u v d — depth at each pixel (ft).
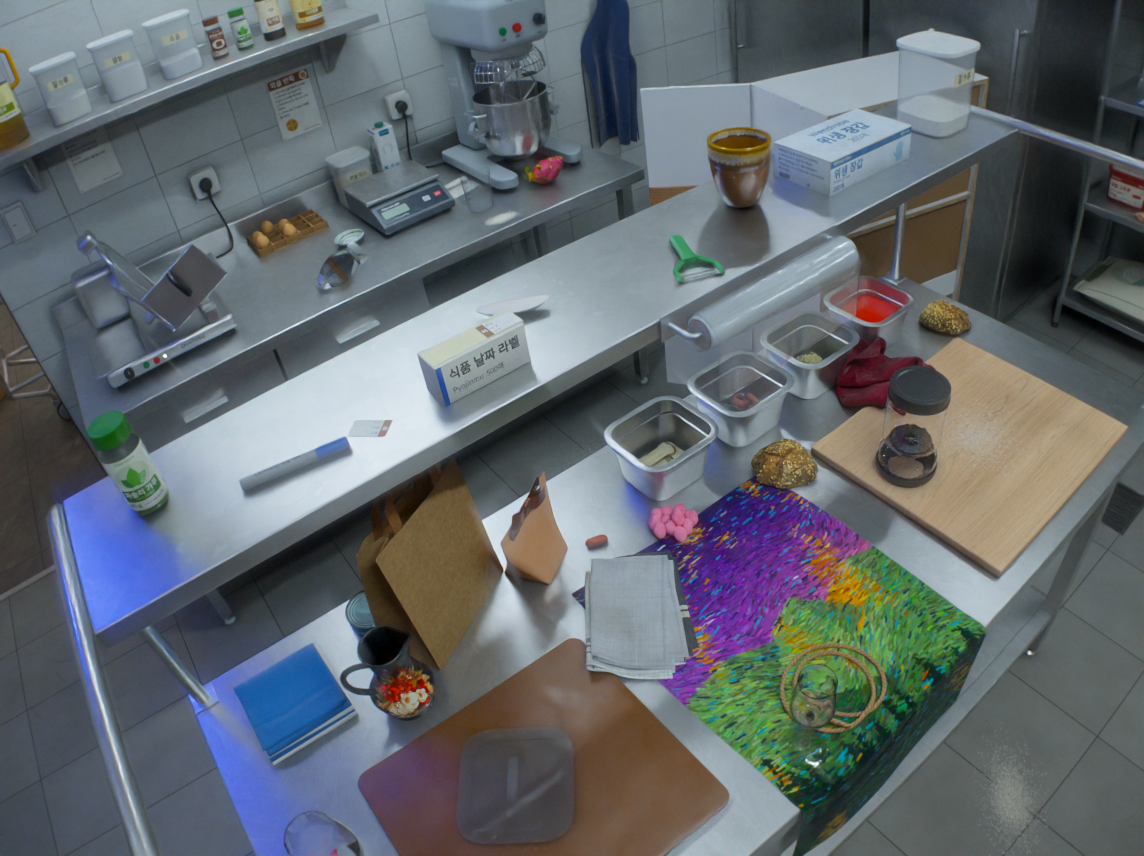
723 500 4.678
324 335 7.147
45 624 8.343
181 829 6.324
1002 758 5.903
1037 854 5.241
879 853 5.525
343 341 7.205
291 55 7.858
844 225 3.933
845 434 4.874
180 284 6.169
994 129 4.647
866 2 9.120
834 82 6.702
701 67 11.224
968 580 3.988
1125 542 7.277
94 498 3.025
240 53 6.982
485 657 4.072
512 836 3.273
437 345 3.171
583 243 4.035
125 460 2.732
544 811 3.348
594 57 9.984
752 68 11.176
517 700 3.803
